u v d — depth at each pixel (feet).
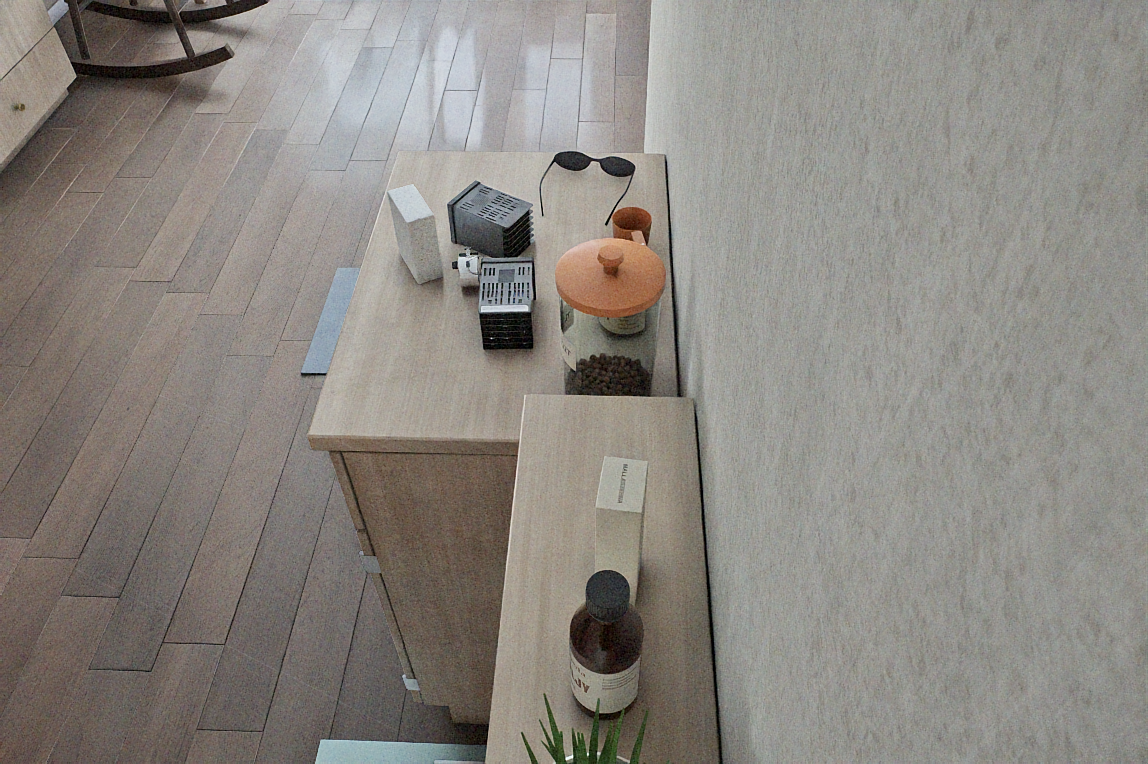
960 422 0.760
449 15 12.565
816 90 1.323
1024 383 0.645
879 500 0.980
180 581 6.298
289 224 9.204
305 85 11.227
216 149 10.219
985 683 0.700
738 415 2.041
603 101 10.849
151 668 5.848
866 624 1.019
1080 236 0.572
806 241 1.370
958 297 0.770
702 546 2.609
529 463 2.832
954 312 0.778
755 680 1.745
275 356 7.857
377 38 12.101
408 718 5.594
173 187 9.699
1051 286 0.608
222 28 12.379
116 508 6.744
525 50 11.799
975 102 0.742
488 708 5.384
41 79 10.296
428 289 4.132
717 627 2.338
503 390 3.681
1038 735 0.614
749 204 1.941
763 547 1.687
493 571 4.216
